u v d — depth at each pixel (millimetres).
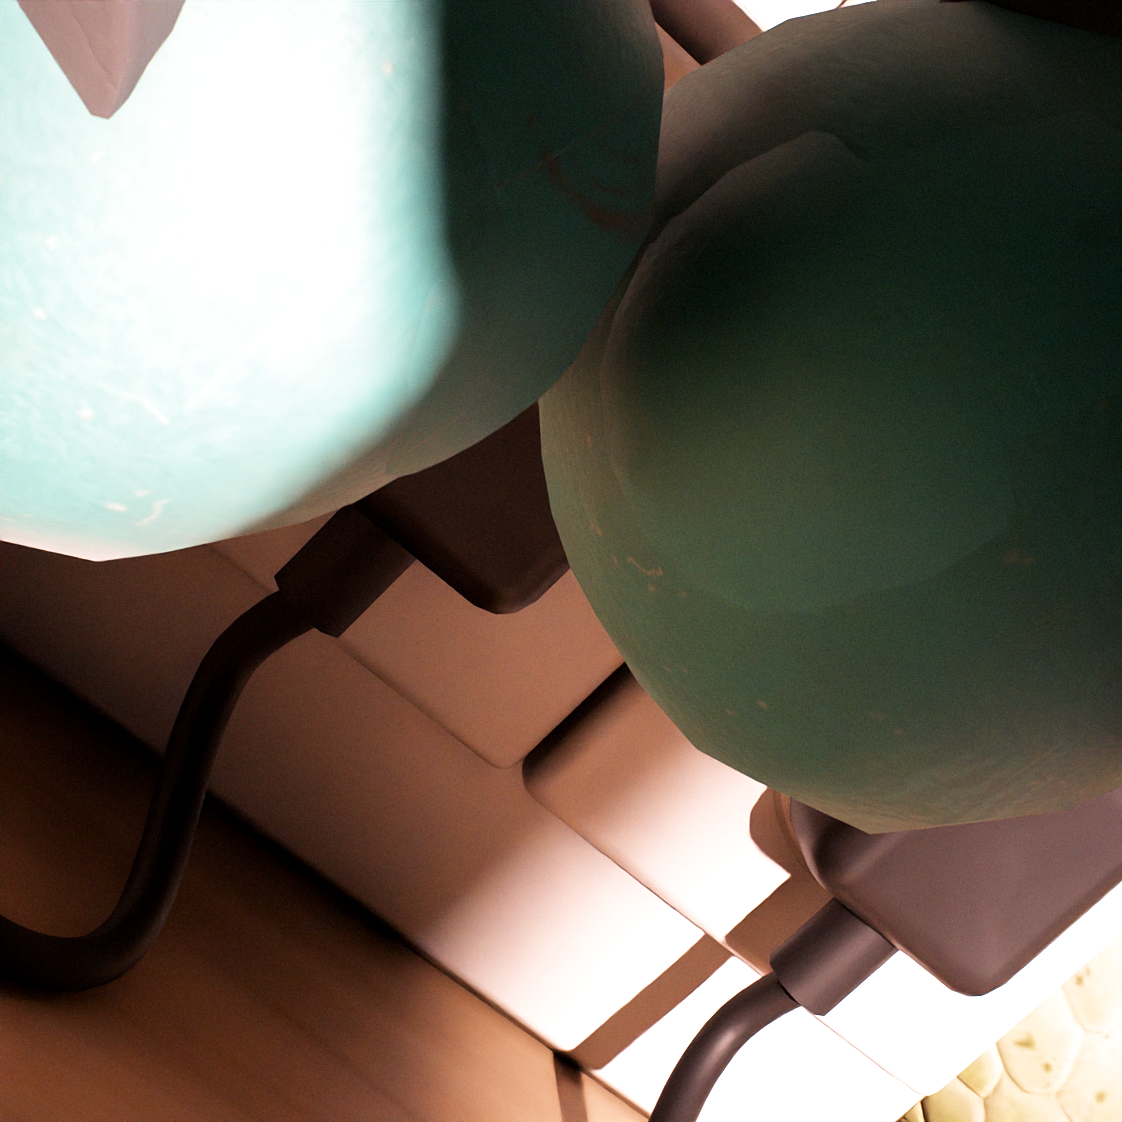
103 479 58
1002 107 67
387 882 330
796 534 67
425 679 307
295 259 55
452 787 324
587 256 60
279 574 282
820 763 72
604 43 59
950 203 65
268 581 299
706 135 71
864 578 66
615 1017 344
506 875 332
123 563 305
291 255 55
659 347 68
